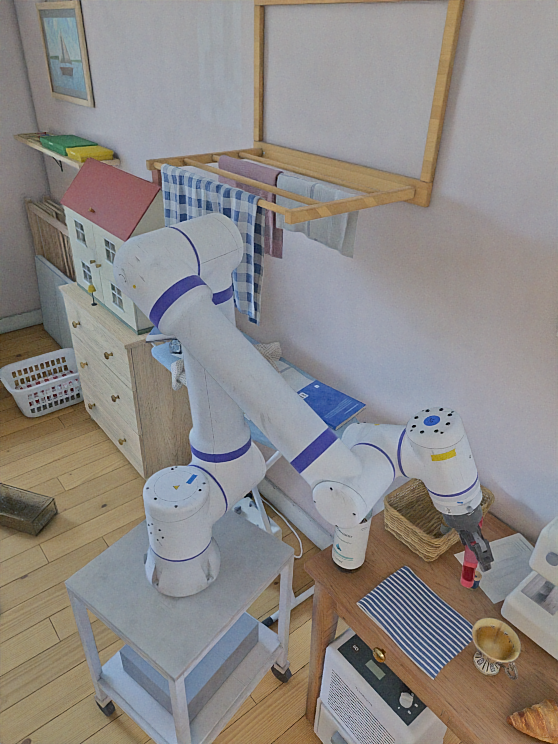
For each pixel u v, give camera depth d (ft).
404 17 4.110
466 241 4.299
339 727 5.004
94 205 7.222
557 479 4.333
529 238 3.894
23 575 7.046
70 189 7.811
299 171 4.986
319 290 5.886
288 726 5.586
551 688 3.583
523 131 3.693
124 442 8.494
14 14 10.228
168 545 4.219
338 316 5.777
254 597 4.553
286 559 4.830
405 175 4.552
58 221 10.506
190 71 6.469
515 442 4.534
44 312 12.413
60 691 5.822
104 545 7.491
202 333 3.239
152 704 5.052
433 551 4.313
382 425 3.513
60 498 8.220
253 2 5.298
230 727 5.563
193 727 4.893
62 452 9.115
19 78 10.715
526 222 3.875
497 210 4.016
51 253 11.860
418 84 4.195
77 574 4.606
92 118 9.042
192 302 3.266
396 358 5.304
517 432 4.487
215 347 3.223
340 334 5.844
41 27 9.352
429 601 4.106
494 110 3.802
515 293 4.112
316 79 4.981
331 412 5.402
